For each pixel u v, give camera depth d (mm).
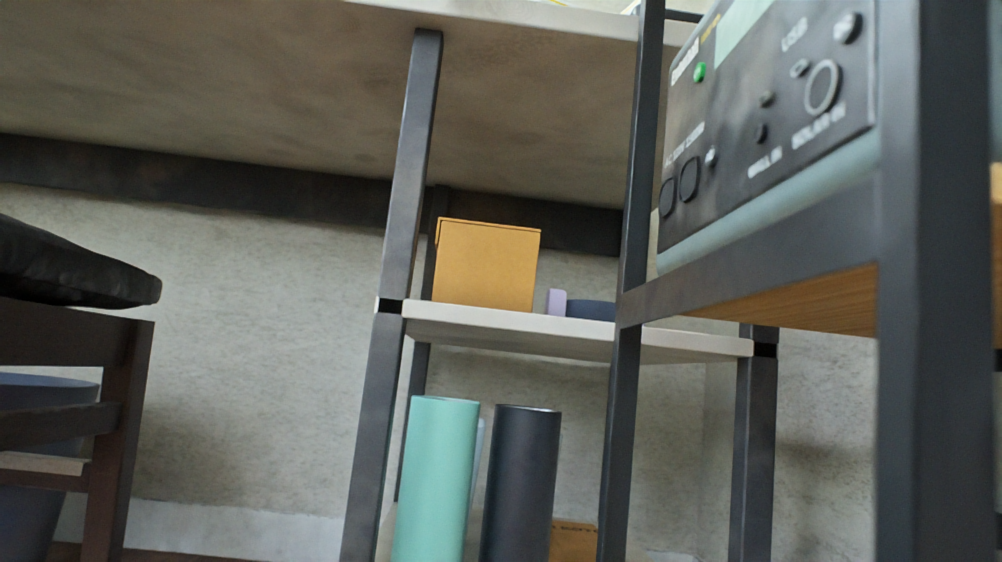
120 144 1149
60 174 1150
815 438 832
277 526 1125
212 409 1161
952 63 198
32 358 537
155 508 1117
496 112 825
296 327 1193
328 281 1210
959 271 187
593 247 1192
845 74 268
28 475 675
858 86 257
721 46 419
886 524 186
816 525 807
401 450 1093
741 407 612
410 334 904
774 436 597
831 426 800
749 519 583
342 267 1216
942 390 181
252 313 1192
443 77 743
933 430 179
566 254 1248
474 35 643
